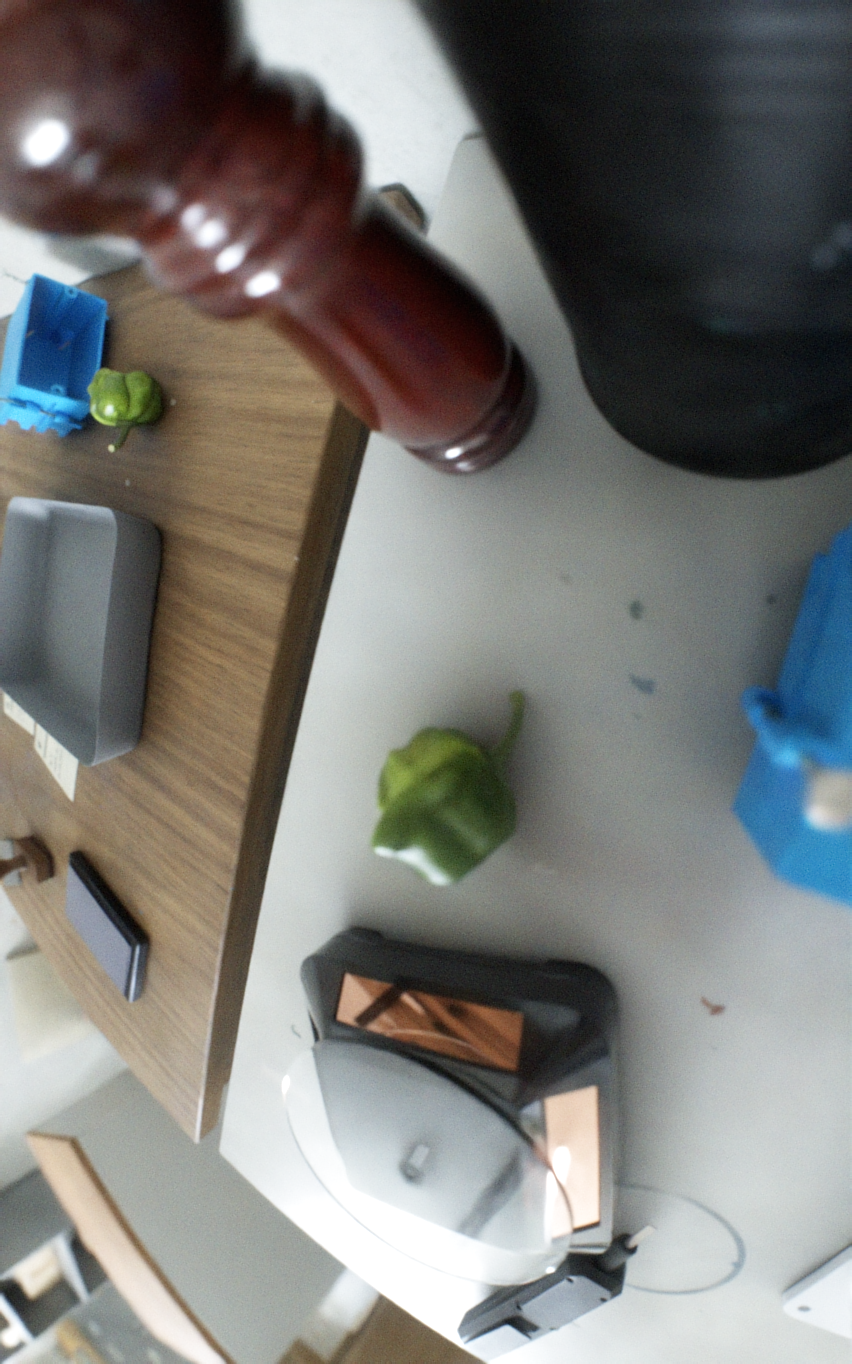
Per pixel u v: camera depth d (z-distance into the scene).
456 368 0.107
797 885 0.066
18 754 0.416
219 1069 0.306
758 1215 0.111
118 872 0.324
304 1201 0.221
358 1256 0.204
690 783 0.129
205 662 0.260
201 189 0.054
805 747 0.068
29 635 0.372
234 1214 0.876
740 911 0.122
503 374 0.121
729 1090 0.121
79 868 0.337
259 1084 0.230
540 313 0.145
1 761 0.446
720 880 0.125
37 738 0.386
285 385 0.227
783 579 0.116
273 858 0.212
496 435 0.139
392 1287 0.193
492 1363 0.161
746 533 0.121
